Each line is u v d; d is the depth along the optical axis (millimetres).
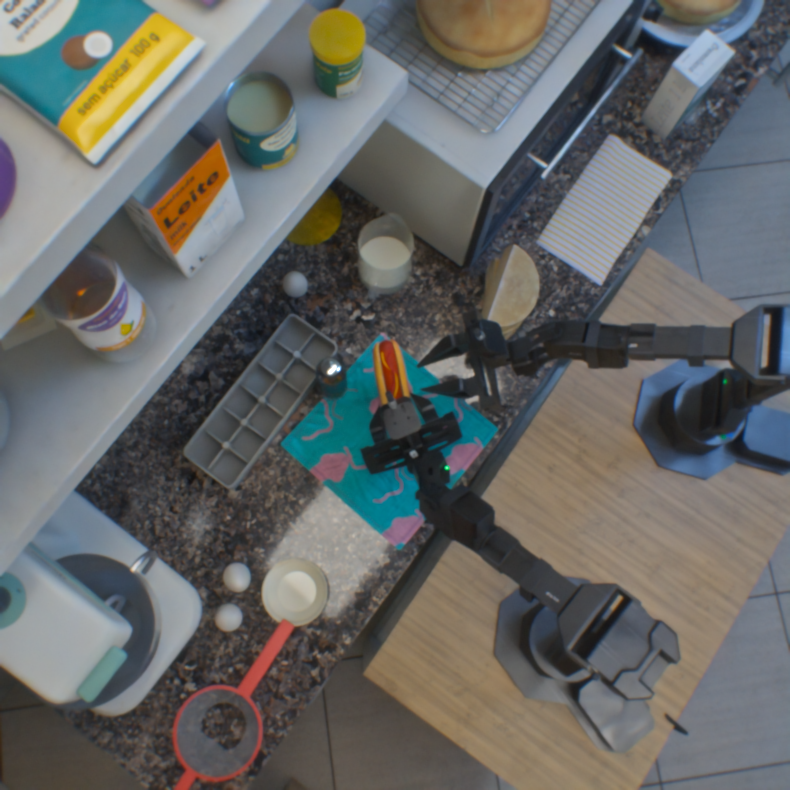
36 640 994
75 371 869
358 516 1357
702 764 2128
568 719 1346
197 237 843
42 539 1191
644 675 954
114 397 863
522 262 1313
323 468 1373
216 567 1333
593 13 1227
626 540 1414
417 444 1159
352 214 1479
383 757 2113
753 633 2206
